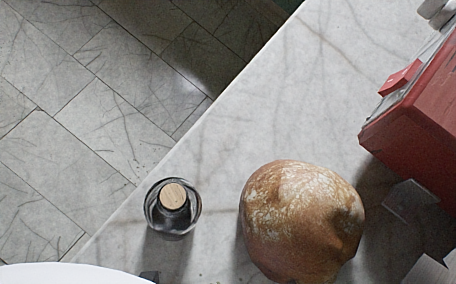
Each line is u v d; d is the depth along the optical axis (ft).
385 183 1.200
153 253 1.050
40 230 3.541
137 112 3.959
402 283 0.853
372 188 1.190
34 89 3.871
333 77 1.273
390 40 1.341
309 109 1.230
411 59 1.230
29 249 3.488
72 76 3.961
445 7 1.121
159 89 4.058
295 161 1.027
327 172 1.009
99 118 3.887
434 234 1.179
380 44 1.331
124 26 4.189
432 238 1.175
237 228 1.100
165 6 4.323
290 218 0.926
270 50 1.266
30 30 4.025
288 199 0.941
